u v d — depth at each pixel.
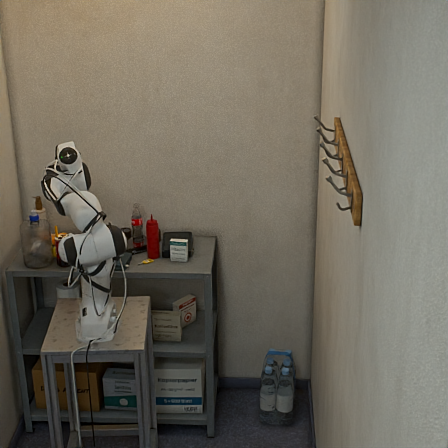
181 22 3.444
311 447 3.715
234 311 3.991
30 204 3.821
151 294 3.979
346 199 2.384
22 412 3.872
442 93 1.095
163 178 3.732
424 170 1.214
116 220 3.830
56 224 3.856
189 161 3.692
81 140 3.680
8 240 3.633
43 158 3.725
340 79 2.621
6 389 3.628
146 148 3.679
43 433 3.833
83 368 3.770
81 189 3.020
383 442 1.598
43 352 3.014
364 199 1.949
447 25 1.069
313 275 3.889
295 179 3.699
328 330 3.001
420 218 1.242
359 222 2.005
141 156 3.695
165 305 3.999
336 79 2.772
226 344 4.070
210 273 3.455
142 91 3.574
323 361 3.237
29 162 3.737
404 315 1.374
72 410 3.593
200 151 3.670
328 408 2.962
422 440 1.207
